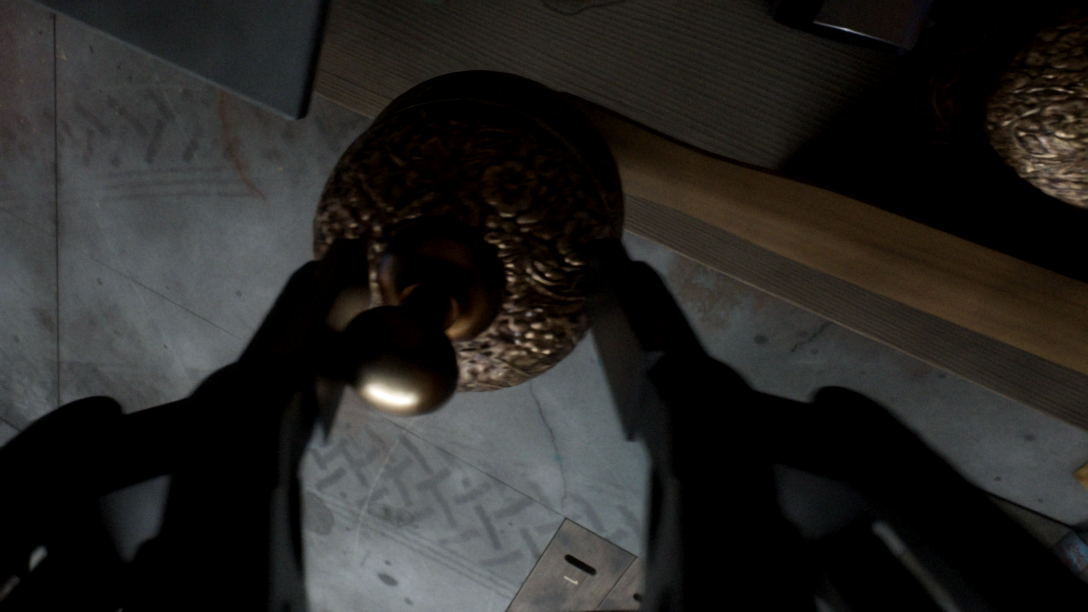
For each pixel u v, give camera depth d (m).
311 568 1.955
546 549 1.553
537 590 1.618
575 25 0.245
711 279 1.141
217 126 1.433
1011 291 0.167
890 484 0.053
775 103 0.230
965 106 0.188
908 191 0.225
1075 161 0.158
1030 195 0.177
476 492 1.565
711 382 0.065
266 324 0.081
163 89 1.451
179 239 1.619
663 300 0.091
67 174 1.685
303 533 0.065
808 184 0.178
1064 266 0.193
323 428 0.077
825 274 0.246
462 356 0.119
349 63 0.288
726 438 0.058
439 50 0.270
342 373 0.087
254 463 0.054
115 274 1.769
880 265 0.177
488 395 1.435
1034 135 0.163
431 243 0.108
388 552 1.784
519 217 0.108
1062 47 0.156
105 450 0.055
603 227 0.119
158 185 1.573
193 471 0.053
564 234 0.111
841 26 0.168
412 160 0.112
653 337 0.076
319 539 1.882
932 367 1.058
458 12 0.261
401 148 0.114
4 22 1.559
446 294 0.102
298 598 0.052
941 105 0.196
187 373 1.817
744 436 0.059
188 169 1.515
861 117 0.222
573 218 0.112
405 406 0.082
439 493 1.616
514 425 1.439
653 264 1.171
